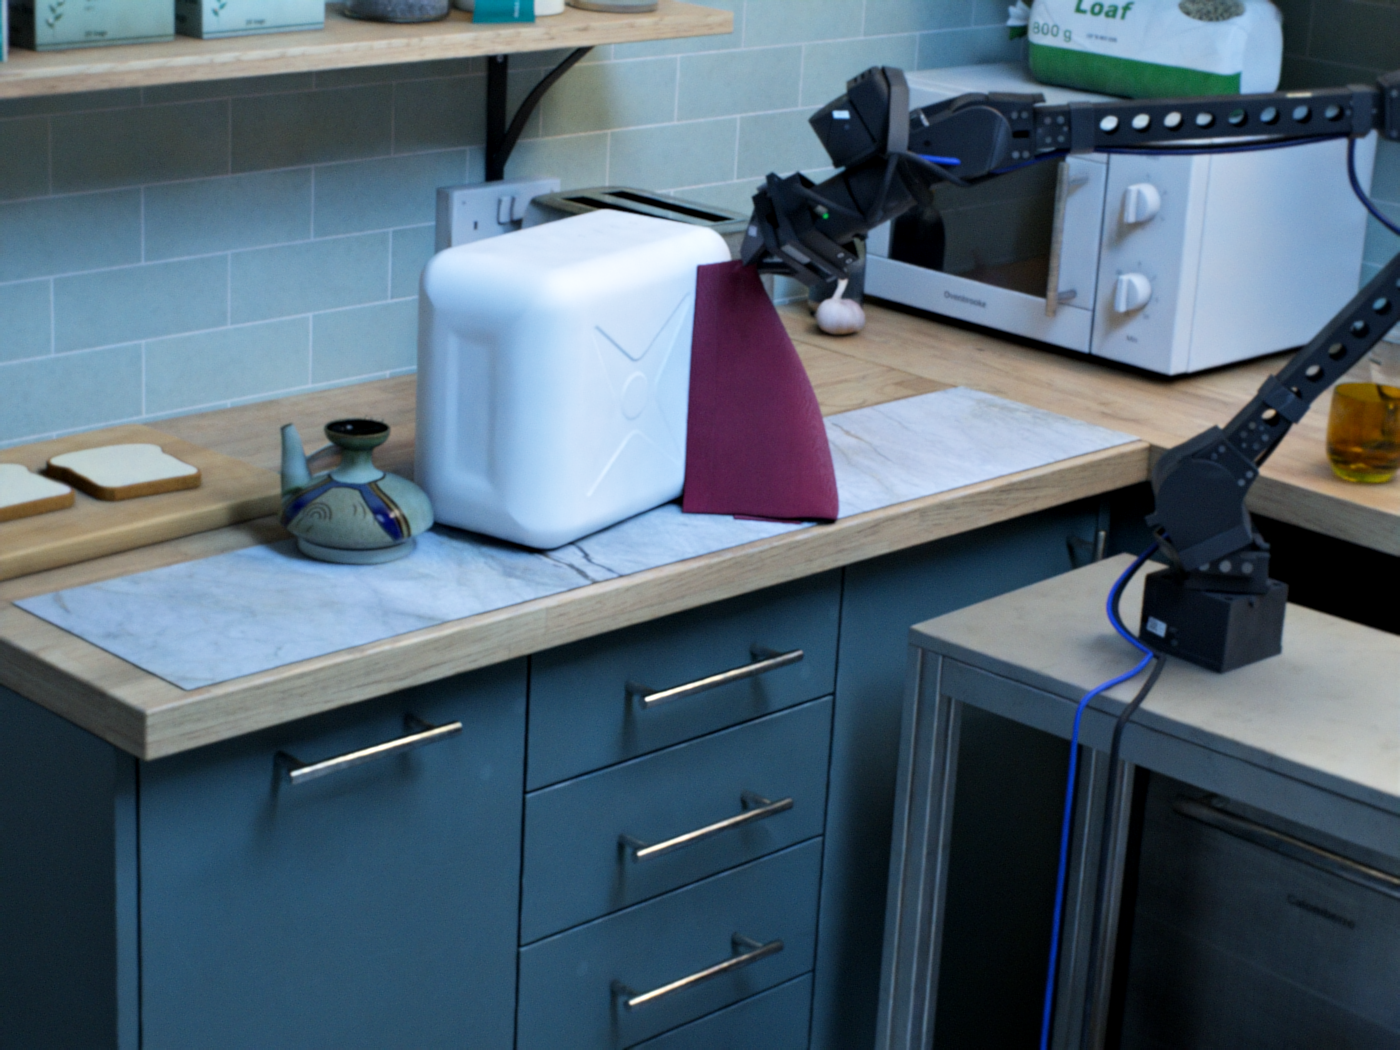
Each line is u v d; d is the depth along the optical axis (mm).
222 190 2738
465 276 2377
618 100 3078
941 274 3269
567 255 2410
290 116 2773
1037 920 3009
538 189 2986
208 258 2747
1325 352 2465
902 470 2715
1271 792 2352
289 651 2168
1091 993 2476
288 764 2181
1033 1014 3050
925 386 3024
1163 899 2995
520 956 2451
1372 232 3350
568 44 2707
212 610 2245
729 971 2590
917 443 2807
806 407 2538
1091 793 2866
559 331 2347
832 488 2551
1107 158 3075
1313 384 2474
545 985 2483
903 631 2716
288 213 2801
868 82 2402
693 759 2546
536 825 2422
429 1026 2392
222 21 2508
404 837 2315
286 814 2217
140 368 2723
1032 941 3012
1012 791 2914
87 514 2392
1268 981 2916
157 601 2258
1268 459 2825
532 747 2394
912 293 3306
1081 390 3042
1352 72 3330
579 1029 2530
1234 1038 2961
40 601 2244
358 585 2320
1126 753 2447
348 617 2246
